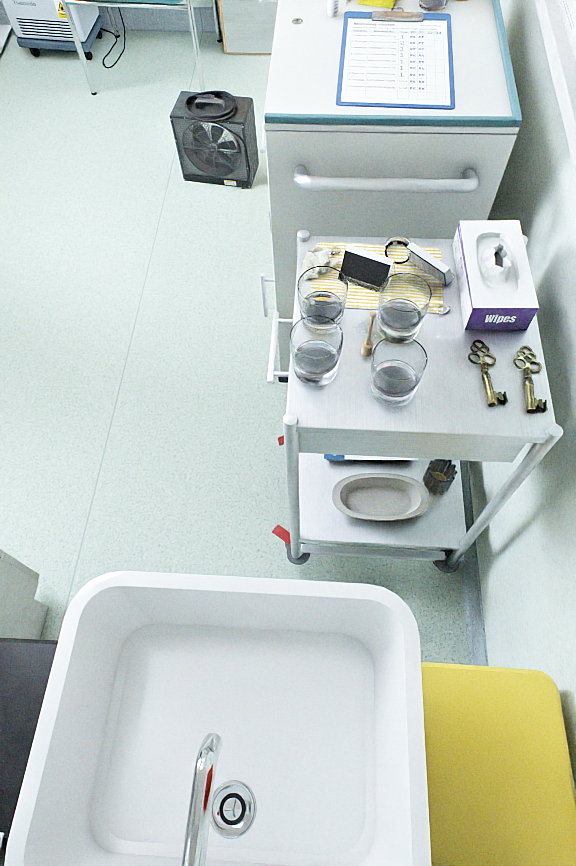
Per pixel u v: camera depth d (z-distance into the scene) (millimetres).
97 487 1846
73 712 801
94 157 2624
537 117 1305
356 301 1080
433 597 1663
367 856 793
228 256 2320
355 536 1474
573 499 1031
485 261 1053
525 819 912
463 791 930
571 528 1035
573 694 1006
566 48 794
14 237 2389
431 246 1147
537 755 952
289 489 1187
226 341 2117
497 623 1418
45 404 2000
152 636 940
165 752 862
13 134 2708
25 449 1917
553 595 1100
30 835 711
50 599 1680
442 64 1189
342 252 1141
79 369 2068
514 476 1080
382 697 852
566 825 908
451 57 1202
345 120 1101
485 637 1507
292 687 900
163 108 2788
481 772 942
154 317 2177
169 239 2371
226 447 1907
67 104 2812
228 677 909
